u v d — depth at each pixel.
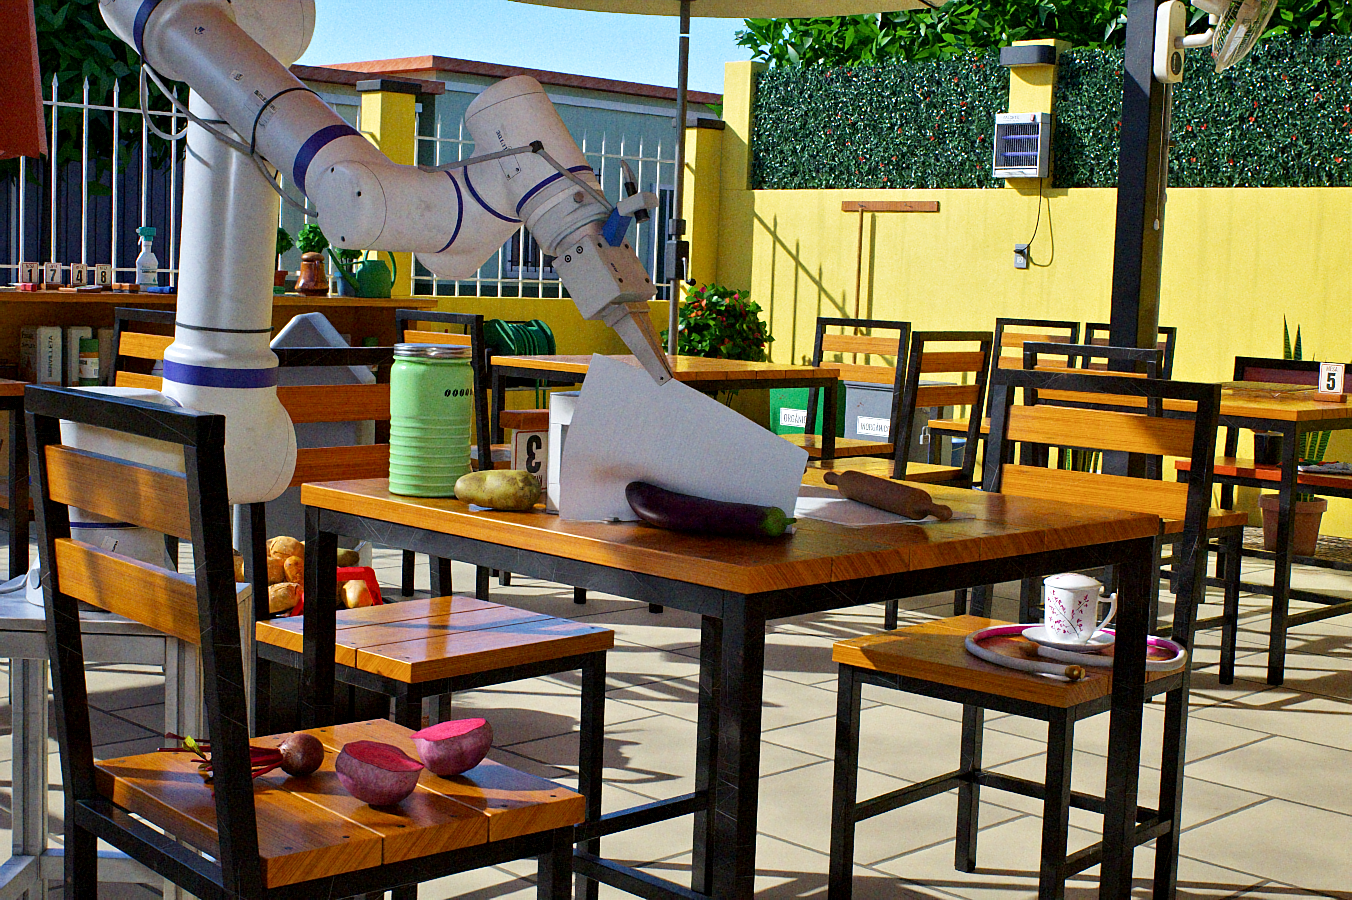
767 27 10.961
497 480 2.220
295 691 3.814
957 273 9.134
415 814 1.899
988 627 2.963
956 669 2.728
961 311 9.126
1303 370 6.216
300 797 1.948
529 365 5.850
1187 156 8.246
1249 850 3.373
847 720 2.878
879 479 2.360
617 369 2.090
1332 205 7.755
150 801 1.927
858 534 2.138
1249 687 4.770
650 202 2.070
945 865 3.226
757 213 10.057
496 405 5.979
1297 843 3.426
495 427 5.987
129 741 3.838
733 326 9.505
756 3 7.771
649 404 2.090
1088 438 3.046
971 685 2.712
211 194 2.507
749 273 10.116
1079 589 2.852
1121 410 5.097
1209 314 8.178
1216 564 6.420
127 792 1.969
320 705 2.439
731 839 1.905
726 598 1.896
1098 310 8.577
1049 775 2.647
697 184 10.118
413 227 2.093
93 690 4.270
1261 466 6.052
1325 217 7.779
